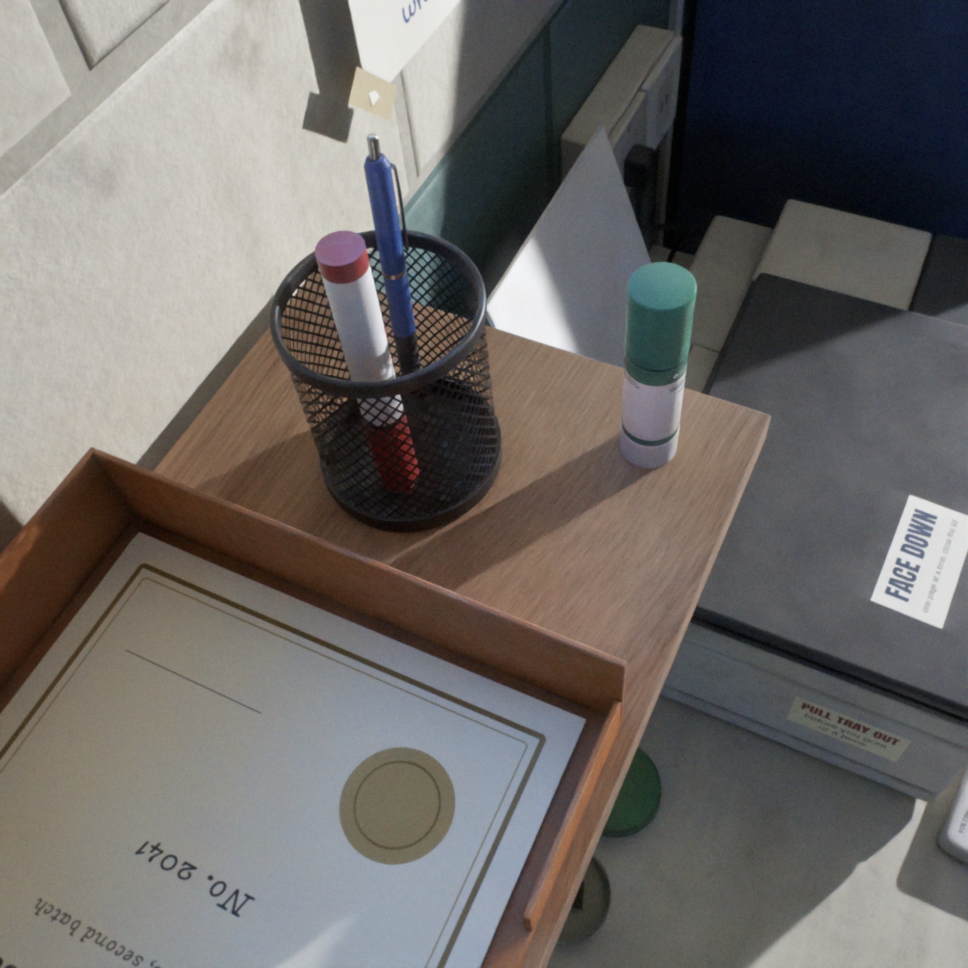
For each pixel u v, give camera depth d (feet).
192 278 1.523
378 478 1.320
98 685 1.301
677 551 1.373
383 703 1.261
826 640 2.301
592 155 2.525
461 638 1.248
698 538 1.383
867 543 2.438
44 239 1.241
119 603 1.368
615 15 2.811
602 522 1.408
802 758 2.741
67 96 1.203
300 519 1.446
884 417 2.649
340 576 1.268
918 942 2.464
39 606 1.326
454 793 1.189
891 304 2.936
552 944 1.121
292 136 1.636
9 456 1.305
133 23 1.254
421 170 2.073
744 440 1.472
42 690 1.301
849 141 3.470
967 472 2.534
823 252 3.077
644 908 2.552
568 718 1.231
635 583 1.350
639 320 1.221
